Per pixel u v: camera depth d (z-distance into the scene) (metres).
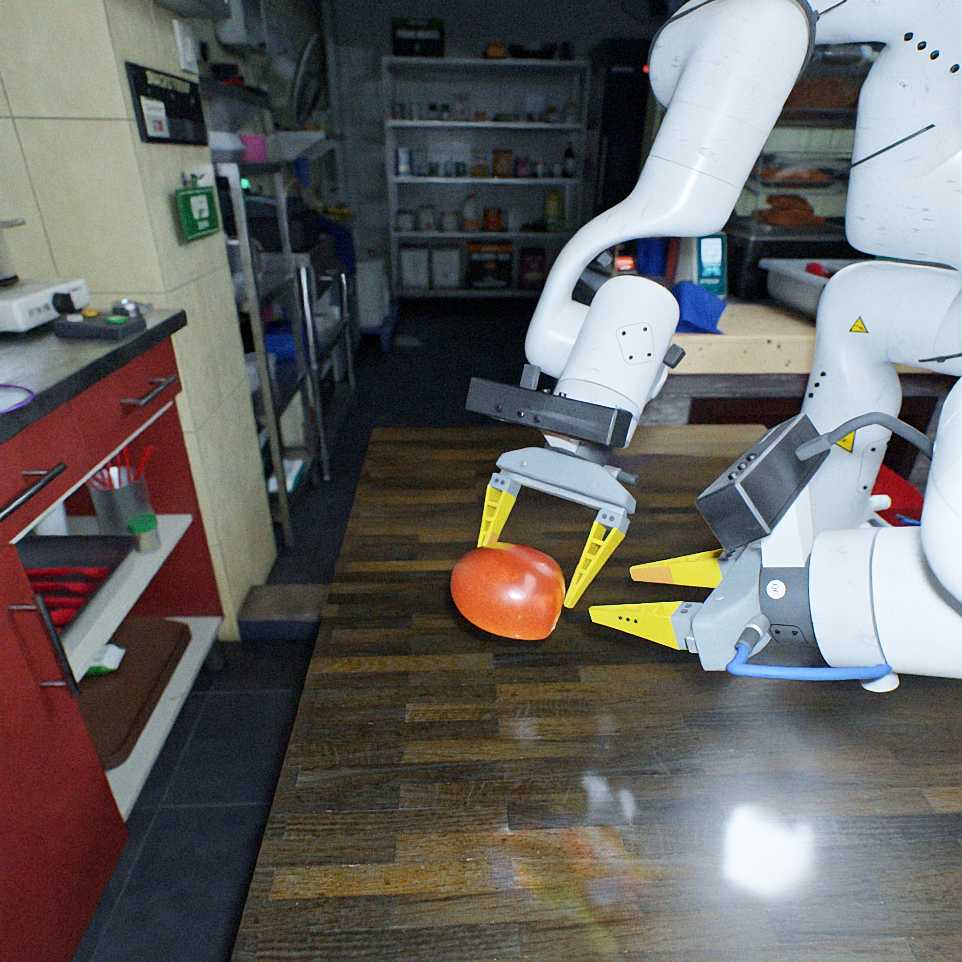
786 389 1.398
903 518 0.776
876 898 0.401
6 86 1.069
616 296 0.508
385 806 0.454
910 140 0.529
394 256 5.086
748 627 0.337
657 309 0.502
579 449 0.494
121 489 1.232
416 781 0.472
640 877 0.411
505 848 0.427
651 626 0.378
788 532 0.336
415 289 5.261
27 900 0.794
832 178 1.458
